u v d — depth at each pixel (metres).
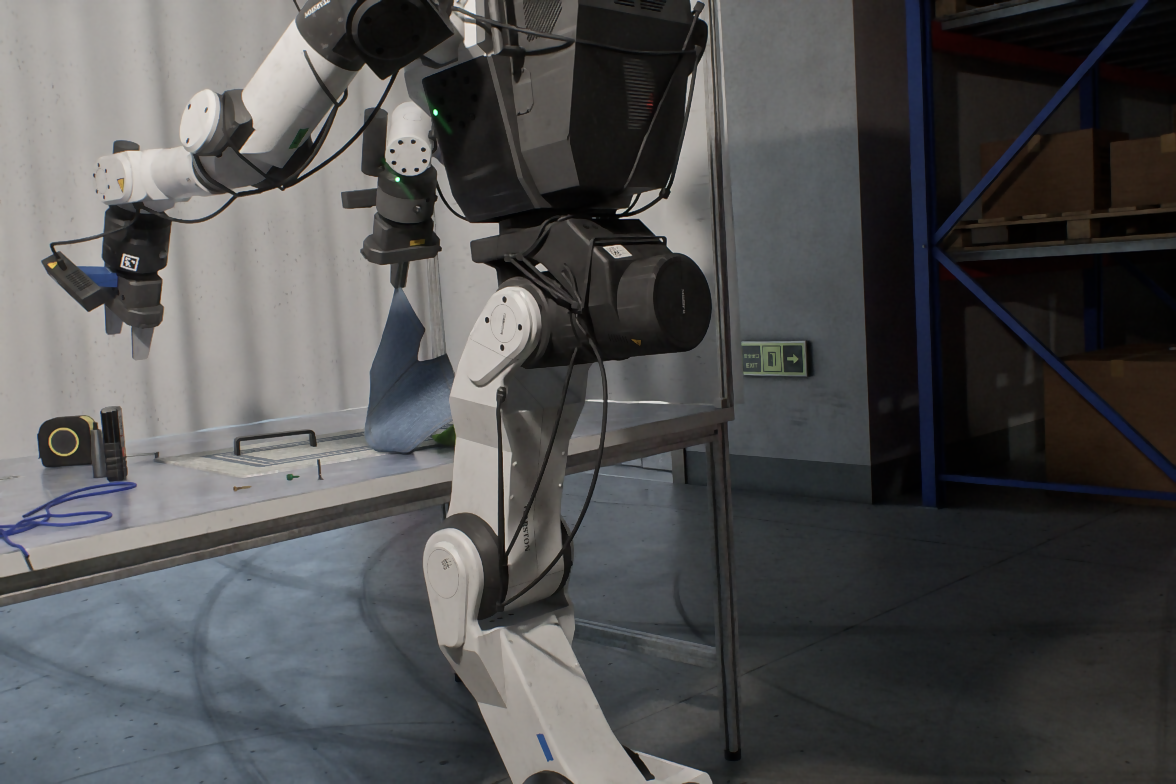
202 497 1.584
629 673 2.889
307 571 4.185
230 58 2.487
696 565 3.924
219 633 3.464
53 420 1.988
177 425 2.397
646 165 1.381
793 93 4.805
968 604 3.291
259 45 2.526
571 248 1.342
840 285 4.744
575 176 1.304
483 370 1.435
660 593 3.604
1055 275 5.852
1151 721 2.400
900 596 3.411
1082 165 4.339
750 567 3.854
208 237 2.450
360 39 1.236
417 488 1.715
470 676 1.549
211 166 1.407
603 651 3.073
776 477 5.087
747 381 5.144
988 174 4.319
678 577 3.782
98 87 2.270
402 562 4.233
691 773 1.489
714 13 2.210
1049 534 4.053
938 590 3.449
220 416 2.487
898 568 3.726
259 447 2.062
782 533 4.323
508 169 1.346
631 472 5.875
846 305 4.733
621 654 3.040
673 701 2.680
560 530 1.570
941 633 3.050
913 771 2.234
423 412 1.837
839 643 3.020
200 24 2.423
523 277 1.406
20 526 1.436
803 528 4.384
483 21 1.285
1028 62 5.056
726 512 2.296
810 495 4.966
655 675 2.863
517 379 1.524
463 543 1.497
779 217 4.924
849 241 4.690
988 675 2.722
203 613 3.700
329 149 2.665
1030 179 4.482
